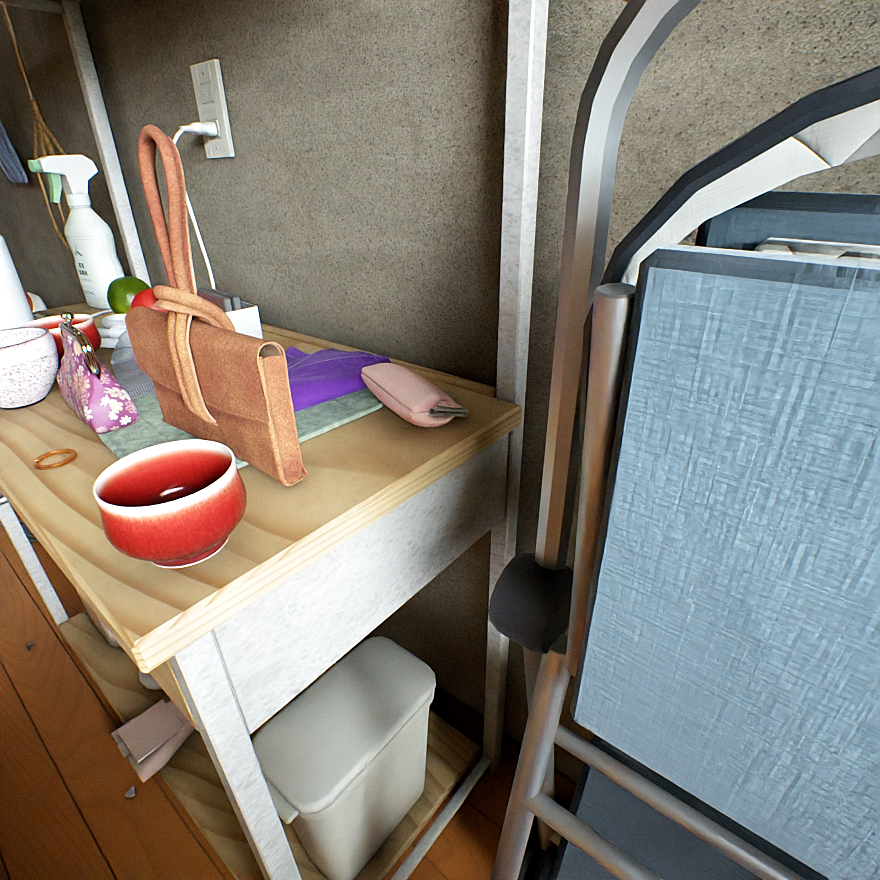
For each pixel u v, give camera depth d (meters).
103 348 0.705
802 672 0.174
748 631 0.181
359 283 0.670
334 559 0.385
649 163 0.407
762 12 0.329
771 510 0.160
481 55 0.457
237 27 0.633
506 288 0.484
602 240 0.235
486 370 0.593
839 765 0.179
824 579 0.157
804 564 0.160
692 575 0.187
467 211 0.529
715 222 0.192
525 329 0.505
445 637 0.866
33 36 1.000
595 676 0.241
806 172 0.145
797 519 0.156
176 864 0.740
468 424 0.483
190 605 0.282
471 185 0.514
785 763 0.193
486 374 0.595
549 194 0.468
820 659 0.168
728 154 0.145
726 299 0.145
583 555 0.236
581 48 0.405
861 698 0.164
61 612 1.066
